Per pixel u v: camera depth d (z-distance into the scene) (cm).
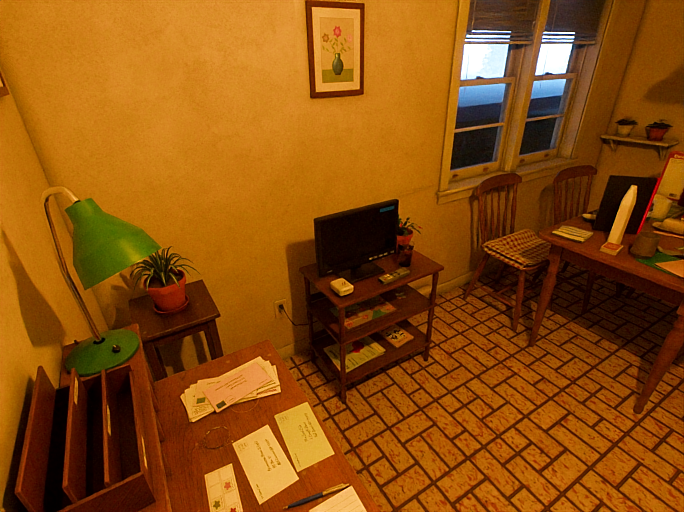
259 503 74.9
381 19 166.5
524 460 159.5
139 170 140.4
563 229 189.3
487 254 243.8
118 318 158.5
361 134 185.0
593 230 190.1
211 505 74.8
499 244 233.6
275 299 198.0
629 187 176.4
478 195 230.6
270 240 182.0
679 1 250.1
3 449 49.0
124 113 130.8
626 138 282.8
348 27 158.6
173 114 138.8
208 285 174.3
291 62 153.6
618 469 155.0
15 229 79.6
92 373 77.9
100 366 78.8
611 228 173.7
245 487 77.9
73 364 79.4
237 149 156.2
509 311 253.5
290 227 185.0
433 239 246.3
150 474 57.5
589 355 214.4
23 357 63.9
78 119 124.9
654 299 261.5
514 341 226.6
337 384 199.9
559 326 238.0
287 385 102.4
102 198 137.7
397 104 189.0
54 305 90.8
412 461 160.4
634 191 163.4
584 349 218.8
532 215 298.8
